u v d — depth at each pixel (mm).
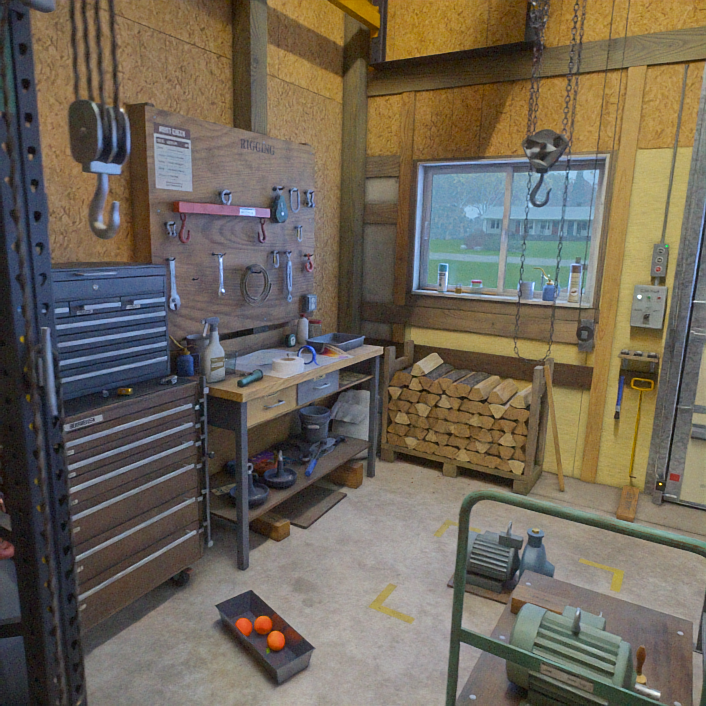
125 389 2082
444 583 2580
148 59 2613
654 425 3452
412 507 3293
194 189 2747
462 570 1447
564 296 3725
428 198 4054
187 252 2760
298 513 3150
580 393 3647
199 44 2854
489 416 3521
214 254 2901
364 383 4475
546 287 3630
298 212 3480
